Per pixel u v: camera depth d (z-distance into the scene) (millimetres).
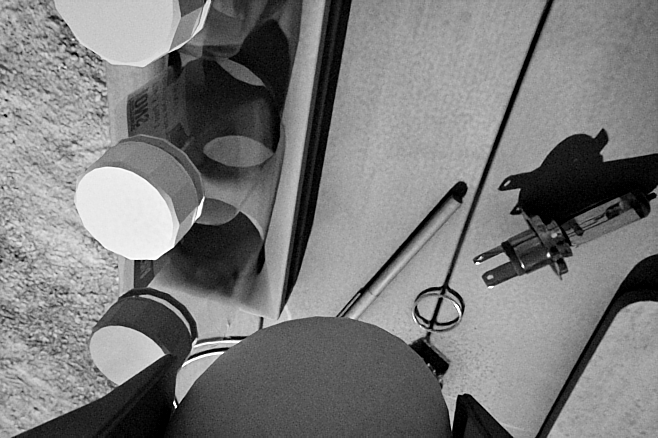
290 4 292
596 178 343
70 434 99
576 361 409
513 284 391
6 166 1249
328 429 114
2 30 1086
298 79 310
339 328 131
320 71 343
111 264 1317
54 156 1202
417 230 388
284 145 332
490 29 317
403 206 382
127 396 115
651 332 363
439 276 402
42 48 1083
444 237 386
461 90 336
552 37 312
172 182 245
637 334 366
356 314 427
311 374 120
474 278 397
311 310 448
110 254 1302
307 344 126
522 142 343
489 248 382
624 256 362
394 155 366
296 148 331
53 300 1428
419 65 335
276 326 138
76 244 1313
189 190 254
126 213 249
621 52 309
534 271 382
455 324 416
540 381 426
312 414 115
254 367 124
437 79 336
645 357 373
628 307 358
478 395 448
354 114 359
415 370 128
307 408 116
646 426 399
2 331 1537
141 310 293
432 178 367
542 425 446
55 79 1109
